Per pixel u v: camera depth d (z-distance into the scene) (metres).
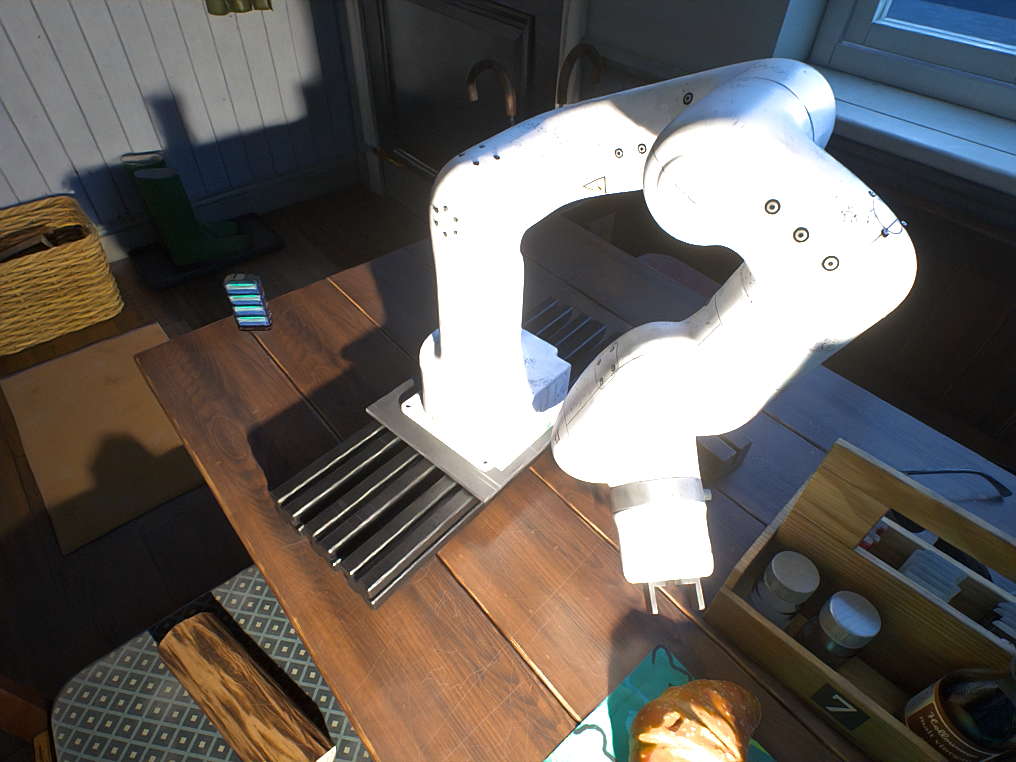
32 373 1.789
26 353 1.858
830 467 0.437
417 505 0.571
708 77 0.424
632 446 0.434
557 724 0.476
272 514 0.607
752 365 0.370
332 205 2.566
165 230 2.042
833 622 0.450
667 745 0.425
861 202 0.309
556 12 1.486
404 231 2.430
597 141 0.492
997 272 0.964
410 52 2.021
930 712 0.423
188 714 0.704
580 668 0.507
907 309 1.110
